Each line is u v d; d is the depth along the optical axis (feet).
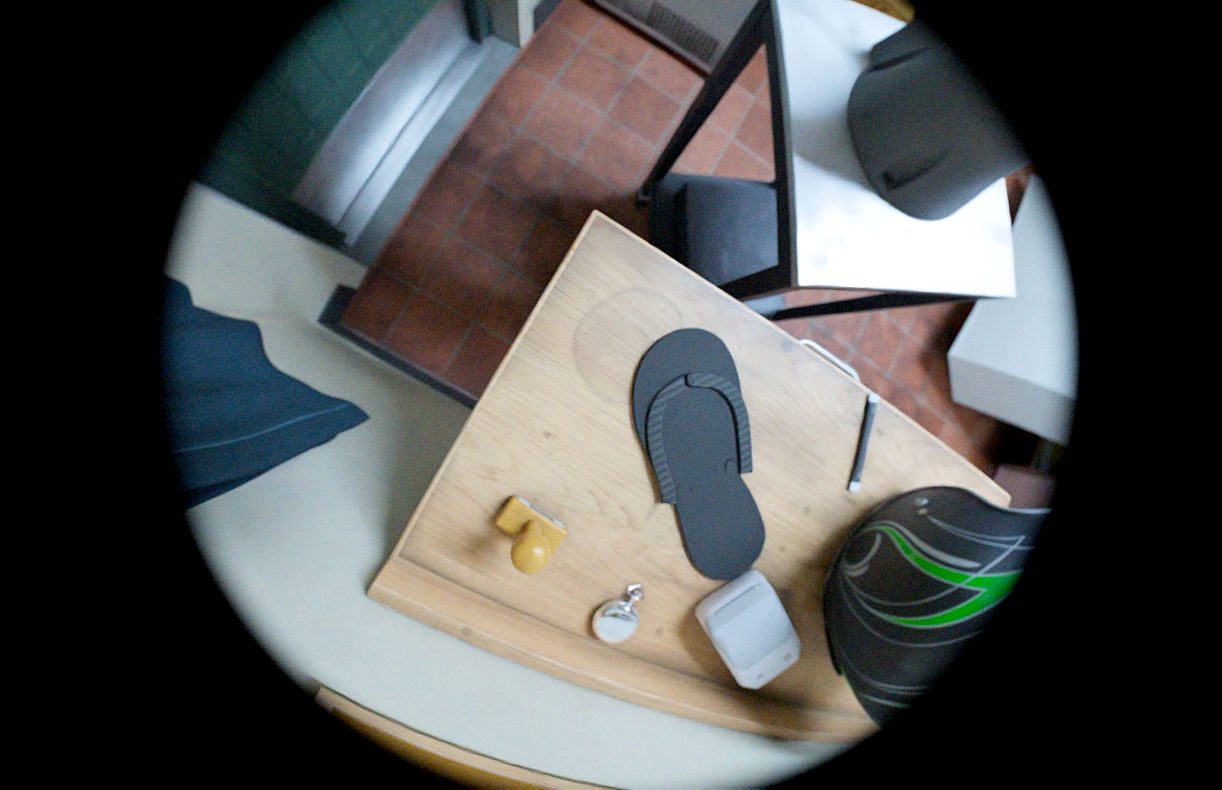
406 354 3.986
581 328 1.238
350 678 0.739
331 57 2.468
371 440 1.959
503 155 4.102
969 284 1.722
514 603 1.217
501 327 4.143
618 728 1.016
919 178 1.460
